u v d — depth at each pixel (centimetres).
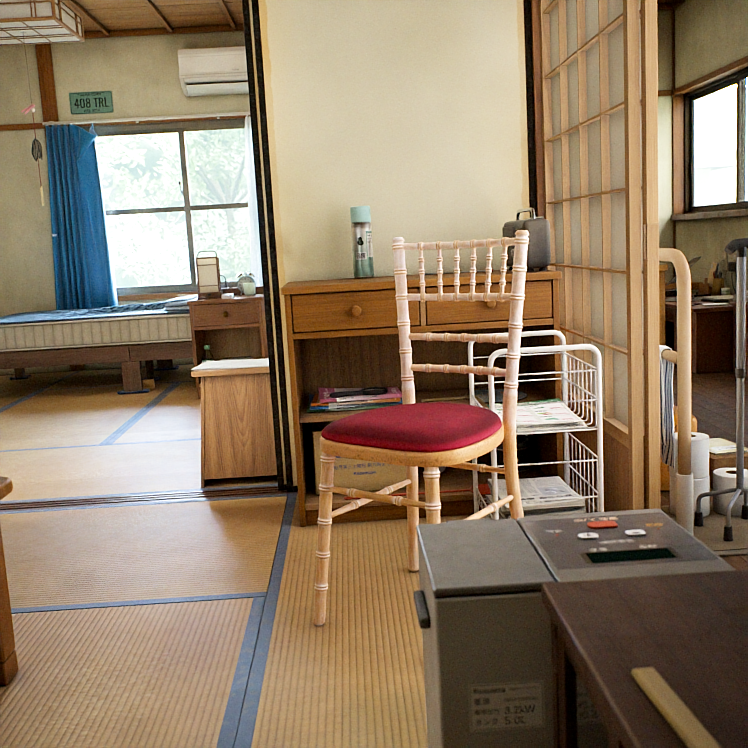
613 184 242.4
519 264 207.9
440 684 113.7
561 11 280.1
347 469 295.2
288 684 184.9
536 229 280.7
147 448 415.7
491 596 112.5
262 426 339.9
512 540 129.3
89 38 676.1
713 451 305.6
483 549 126.1
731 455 302.1
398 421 202.0
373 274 306.6
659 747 72.0
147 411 512.3
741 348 249.7
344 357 318.6
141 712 177.0
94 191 686.0
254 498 323.1
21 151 687.3
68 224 680.3
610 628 93.8
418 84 308.5
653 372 226.0
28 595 242.0
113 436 447.2
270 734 166.4
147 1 589.3
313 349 317.8
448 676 113.6
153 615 224.0
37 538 291.0
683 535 127.1
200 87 666.7
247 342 577.0
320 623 211.9
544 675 114.0
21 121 684.0
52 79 678.6
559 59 282.5
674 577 106.4
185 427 460.1
